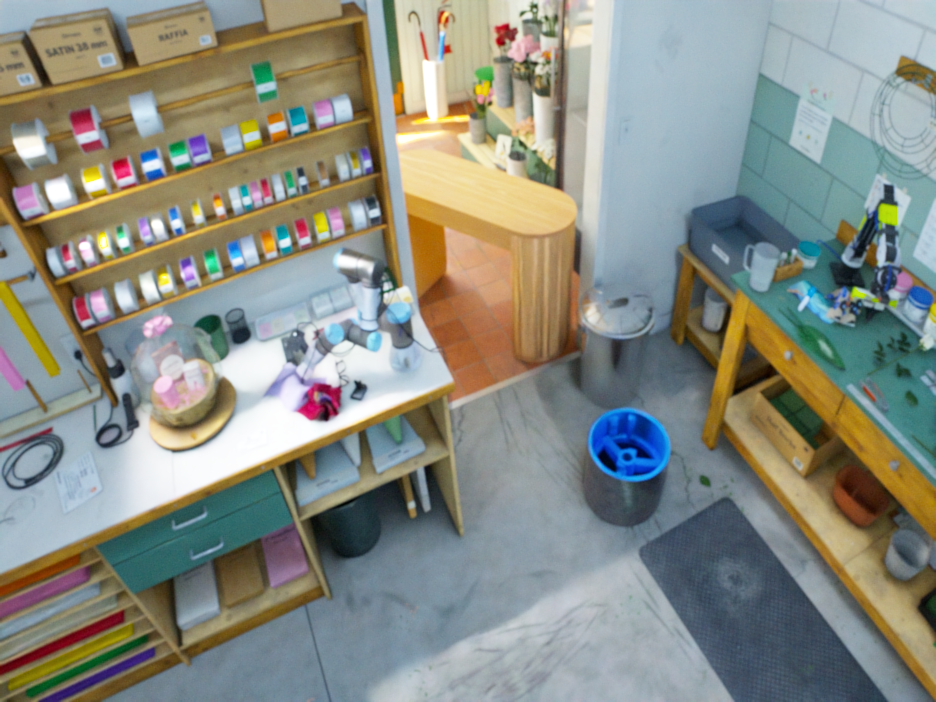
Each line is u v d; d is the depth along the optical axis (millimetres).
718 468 3176
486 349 3706
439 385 2220
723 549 2865
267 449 2023
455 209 3214
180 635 2398
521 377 3559
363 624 2611
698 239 3263
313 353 2018
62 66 1505
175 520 1971
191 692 2384
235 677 2436
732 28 2760
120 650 2221
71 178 1782
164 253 2080
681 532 2921
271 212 2212
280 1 1703
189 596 2450
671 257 3513
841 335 2416
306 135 1984
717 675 2497
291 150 2117
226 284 2295
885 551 2630
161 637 2297
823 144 2780
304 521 2542
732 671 2499
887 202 2243
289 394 2115
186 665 2454
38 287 1919
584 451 3231
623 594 2728
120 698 2348
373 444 2502
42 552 1745
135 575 2009
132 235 1983
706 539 2898
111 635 2186
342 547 2745
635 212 3171
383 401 2167
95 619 2051
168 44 1600
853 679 2469
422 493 2889
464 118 5807
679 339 3725
